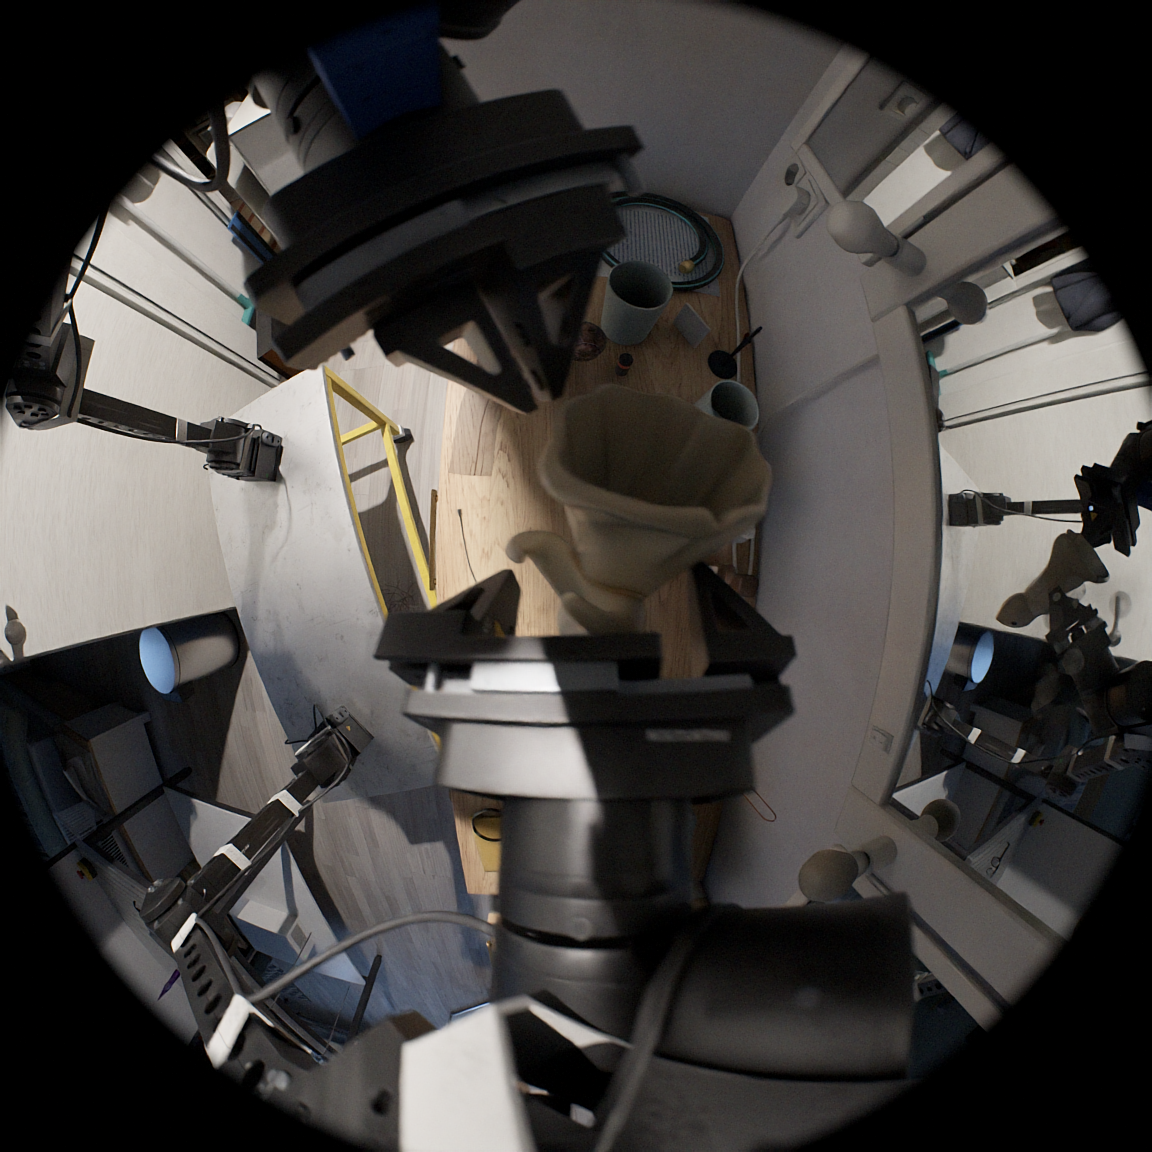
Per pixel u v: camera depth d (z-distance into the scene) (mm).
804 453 406
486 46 140
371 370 1107
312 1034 564
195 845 965
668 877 72
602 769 81
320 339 57
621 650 95
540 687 95
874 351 261
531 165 51
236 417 566
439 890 1331
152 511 581
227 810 985
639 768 80
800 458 416
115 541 463
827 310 312
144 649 756
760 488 110
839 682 343
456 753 87
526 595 493
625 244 451
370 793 676
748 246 439
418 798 1276
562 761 84
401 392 1130
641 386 479
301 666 637
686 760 80
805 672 406
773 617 486
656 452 140
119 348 341
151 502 573
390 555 1184
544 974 55
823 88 134
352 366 1096
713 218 456
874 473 293
